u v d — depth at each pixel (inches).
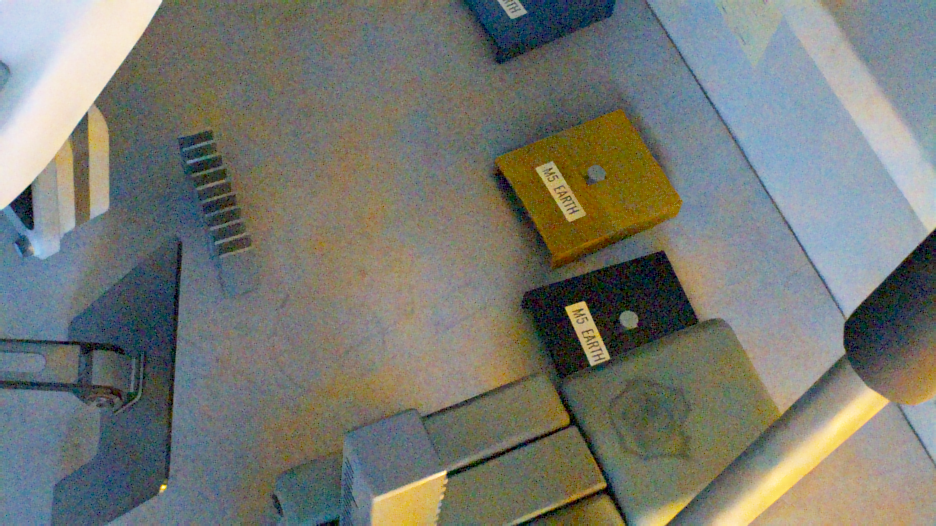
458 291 34.29
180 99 36.22
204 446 31.71
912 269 12.02
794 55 33.24
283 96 36.58
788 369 34.13
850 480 32.85
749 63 35.31
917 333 12.02
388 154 36.01
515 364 33.49
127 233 34.17
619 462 20.63
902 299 12.09
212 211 33.00
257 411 32.26
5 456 31.09
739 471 14.81
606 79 37.87
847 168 32.73
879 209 32.04
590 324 33.38
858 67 15.67
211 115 36.07
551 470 20.46
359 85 36.98
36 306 32.97
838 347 34.57
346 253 34.50
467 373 33.25
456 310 34.03
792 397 33.77
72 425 31.62
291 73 36.96
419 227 35.06
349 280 34.14
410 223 35.09
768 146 35.82
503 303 34.25
